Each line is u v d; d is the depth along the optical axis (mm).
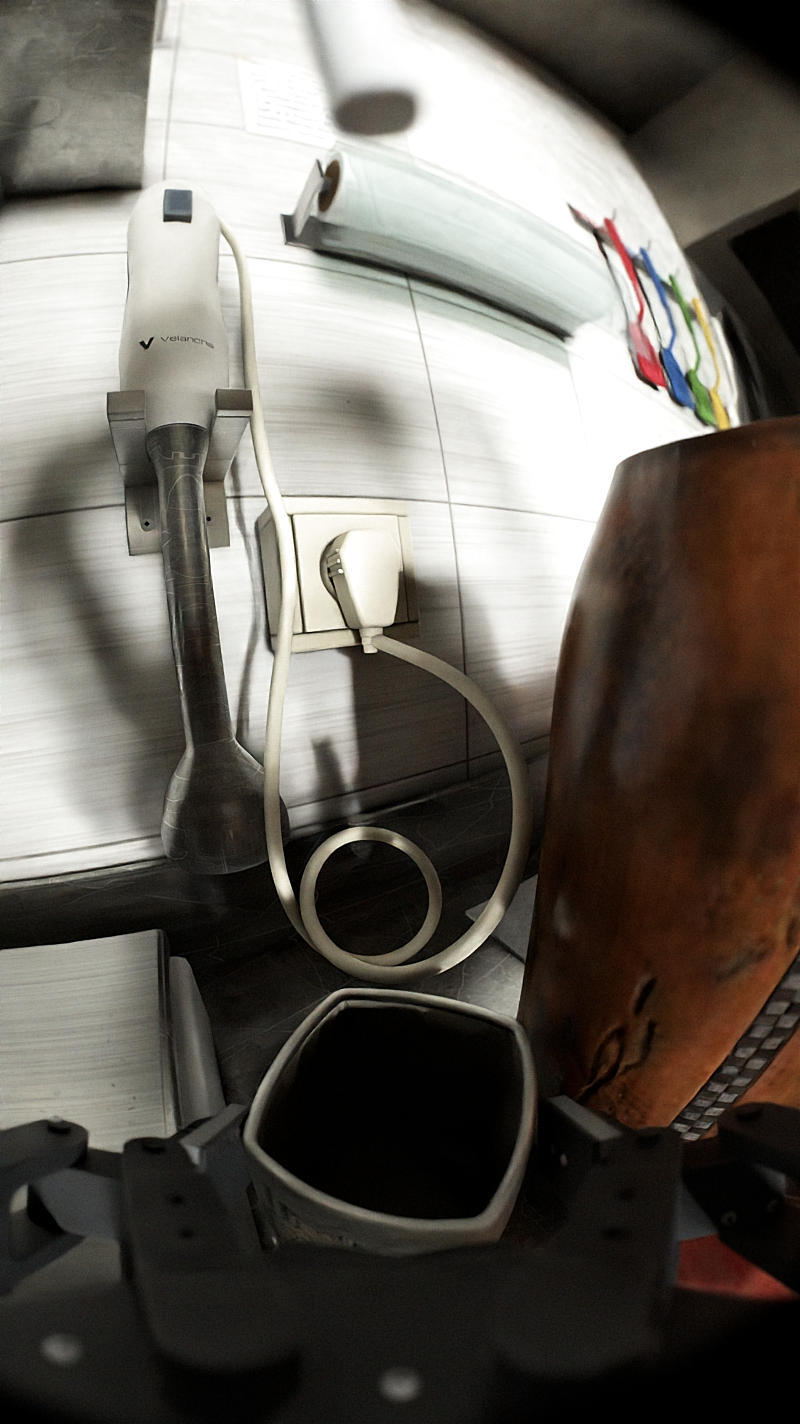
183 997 155
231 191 196
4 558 195
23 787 212
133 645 227
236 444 181
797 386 770
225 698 189
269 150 195
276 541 205
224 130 178
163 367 142
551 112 302
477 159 261
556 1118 57
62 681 215
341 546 193
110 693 226
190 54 137
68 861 225
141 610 226
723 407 470
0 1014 112
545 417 316
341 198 171
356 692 278
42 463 195
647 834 67
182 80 148
